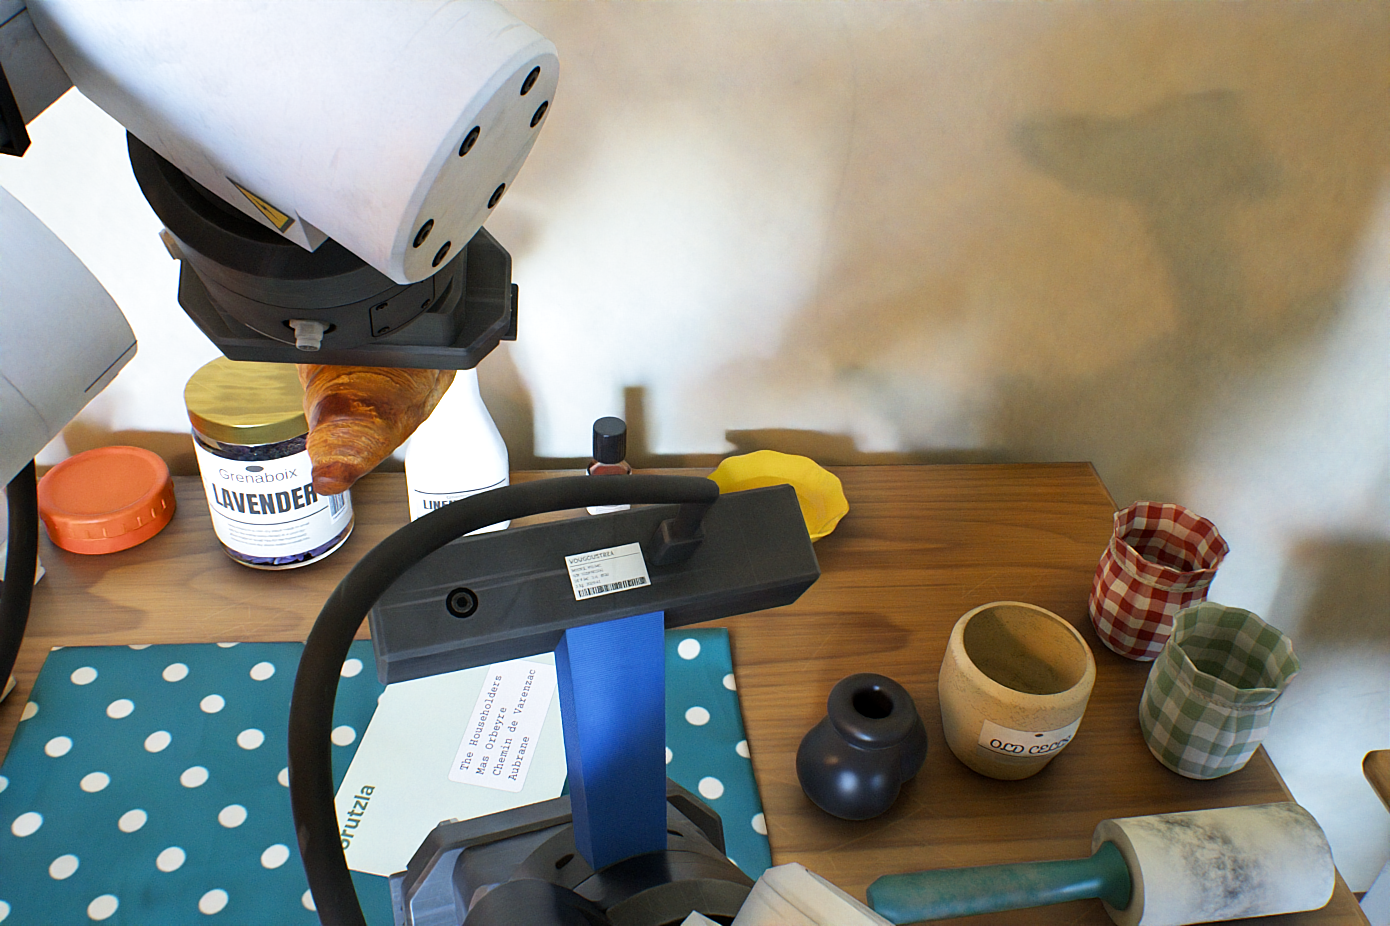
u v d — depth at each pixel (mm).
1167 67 750
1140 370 890
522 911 288
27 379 214
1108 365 884
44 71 273
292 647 705
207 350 801
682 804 444
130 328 232
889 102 745
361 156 242
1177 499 973
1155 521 738
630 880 321
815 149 759
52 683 670
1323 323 881
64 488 768
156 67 247
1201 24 735
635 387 853
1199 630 670
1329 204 821
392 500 821
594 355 834
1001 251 817
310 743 187
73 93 691
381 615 299
